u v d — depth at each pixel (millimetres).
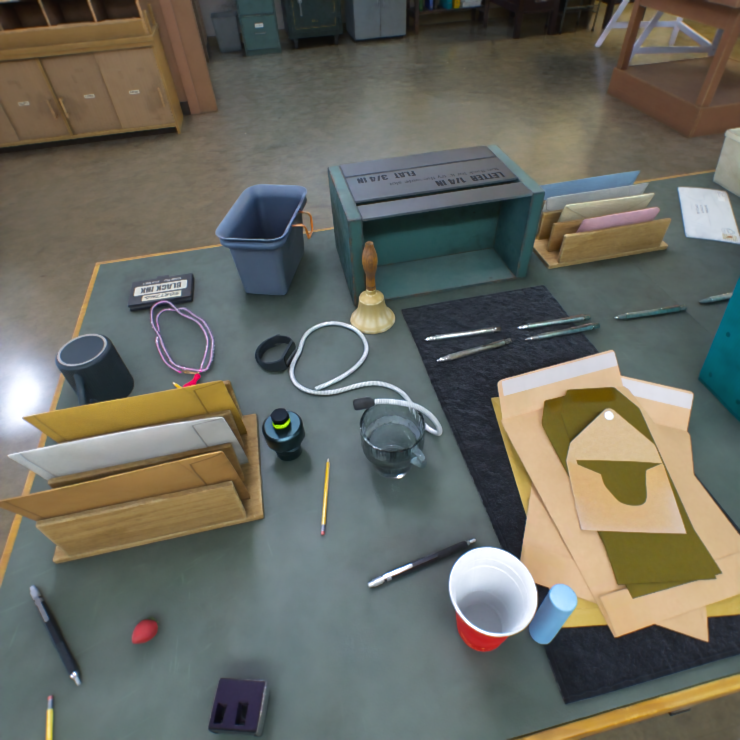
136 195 3098
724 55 3015
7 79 3381
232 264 1051
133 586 577
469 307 907
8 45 3268
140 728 480
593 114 3731
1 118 3513
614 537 565
